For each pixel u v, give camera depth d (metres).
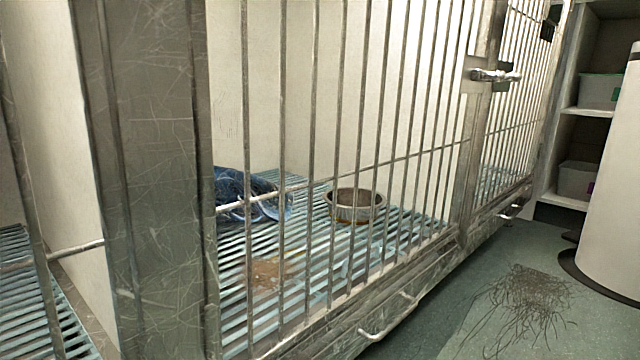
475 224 0.959
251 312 0.387
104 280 0.423
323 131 1.102
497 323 0.866
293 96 1.165
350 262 0.519
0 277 0.561
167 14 0.252
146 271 0.283
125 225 0.265
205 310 0.327
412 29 0.844
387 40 0.463
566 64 1.316
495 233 1.377
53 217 0.587
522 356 0.765
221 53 1.018
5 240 0.677
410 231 0.651
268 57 1.141
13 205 0.745
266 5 1.093
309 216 0.426
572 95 1.471
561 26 1.192
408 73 0.872
